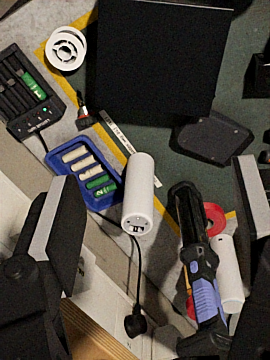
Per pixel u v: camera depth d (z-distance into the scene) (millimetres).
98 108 670
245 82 627
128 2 480
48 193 133
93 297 633
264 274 93
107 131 697
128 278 871
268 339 76
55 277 119
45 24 588
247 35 582
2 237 513
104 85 548
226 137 655
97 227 843
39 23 588
